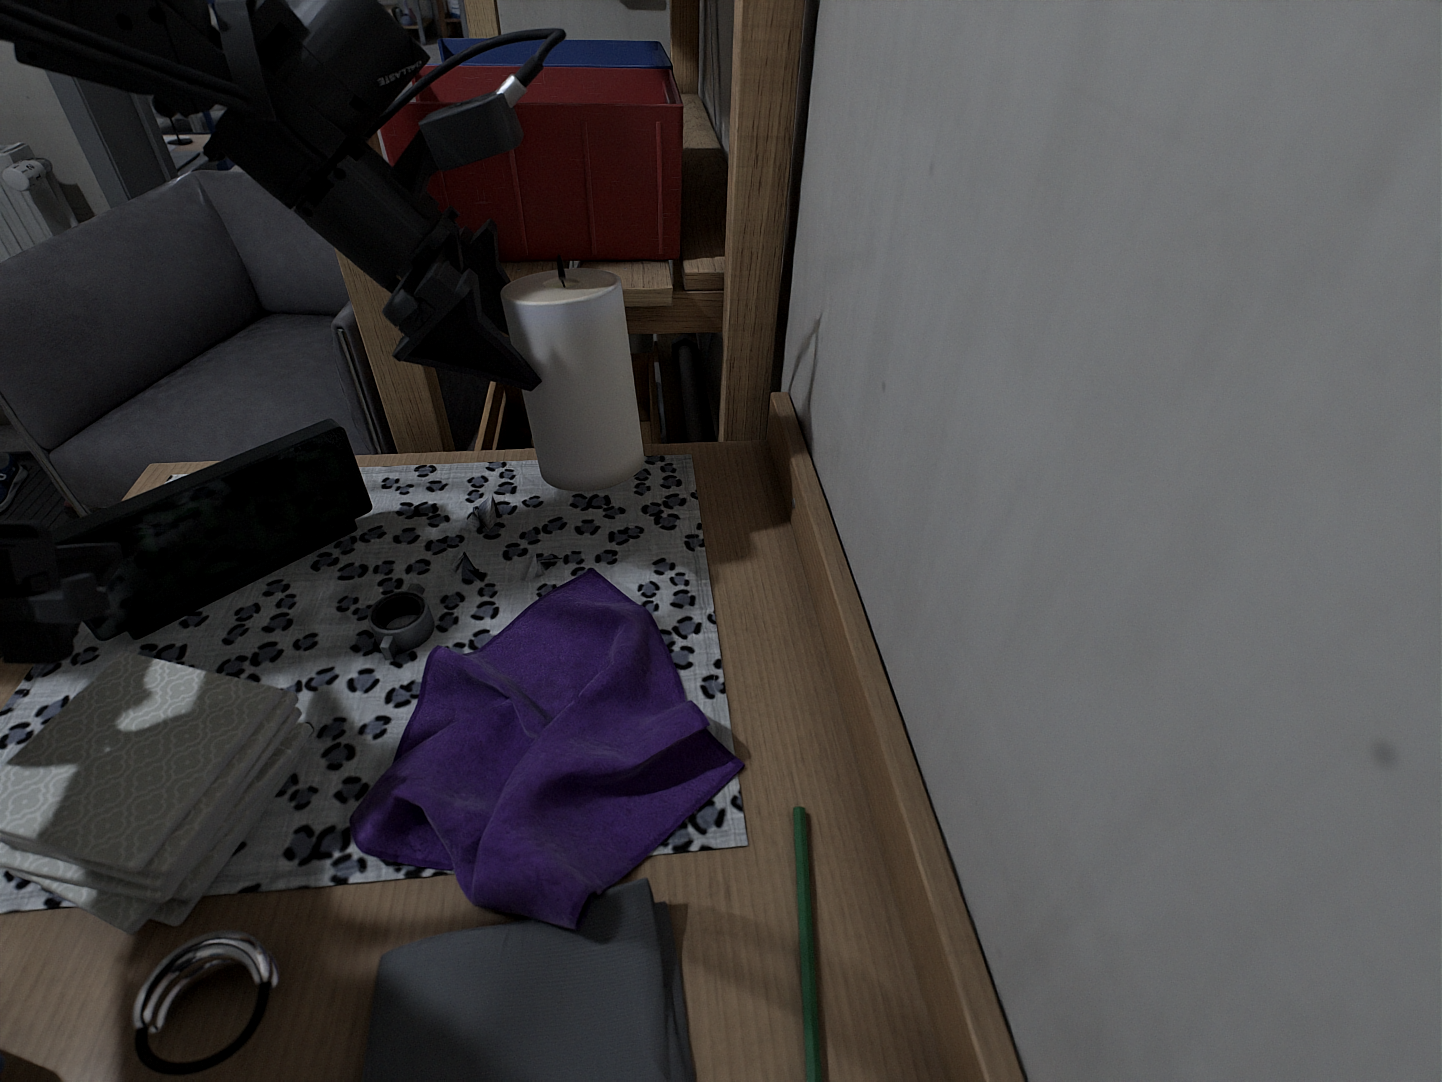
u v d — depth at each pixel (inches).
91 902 13.02
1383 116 5.09
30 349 47.90
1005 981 11.56
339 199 15.32
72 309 49.68
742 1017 13.01
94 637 18.65
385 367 24.57
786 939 14.03
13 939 13.39
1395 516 5.18
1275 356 6.11
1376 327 5.24
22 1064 11.97
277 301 63.96
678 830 15.51
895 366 15.14
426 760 15.54
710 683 18.40
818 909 14.46
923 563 14.18
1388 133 5.07
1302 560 5.96
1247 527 6.50
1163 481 7.53
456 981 12.39
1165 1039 7.86
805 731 17.53
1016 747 10.88
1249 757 6.59
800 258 23.00
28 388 48.58
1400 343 5.08
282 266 61.77
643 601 20.37
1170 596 7.51
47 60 12.42
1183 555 7.30
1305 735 6.00
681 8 43.57
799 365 23.91
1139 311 7.75
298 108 14.26
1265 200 6.12
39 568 11.56
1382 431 5.24
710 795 16.05
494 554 21.56
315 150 14.85
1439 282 4.80
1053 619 9.72
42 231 65.23
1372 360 5.29
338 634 19.09
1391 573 5.23
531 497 23.59
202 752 14.01
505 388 44.21
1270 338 6.15
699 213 29.51
